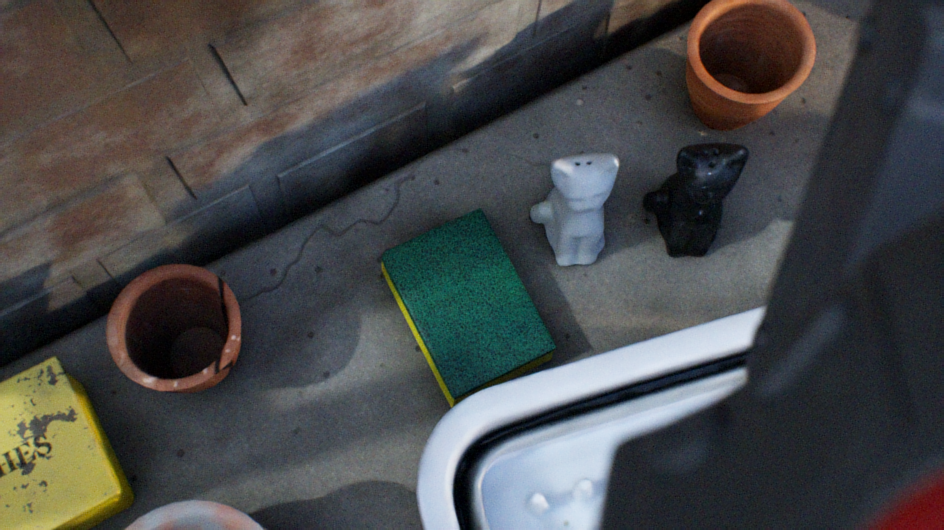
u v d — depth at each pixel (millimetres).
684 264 762
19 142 580
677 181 730
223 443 723
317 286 754
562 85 804
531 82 835
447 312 716
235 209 768
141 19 542
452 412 658
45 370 683
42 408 677
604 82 801
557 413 689
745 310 753
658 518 149
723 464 149
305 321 747
